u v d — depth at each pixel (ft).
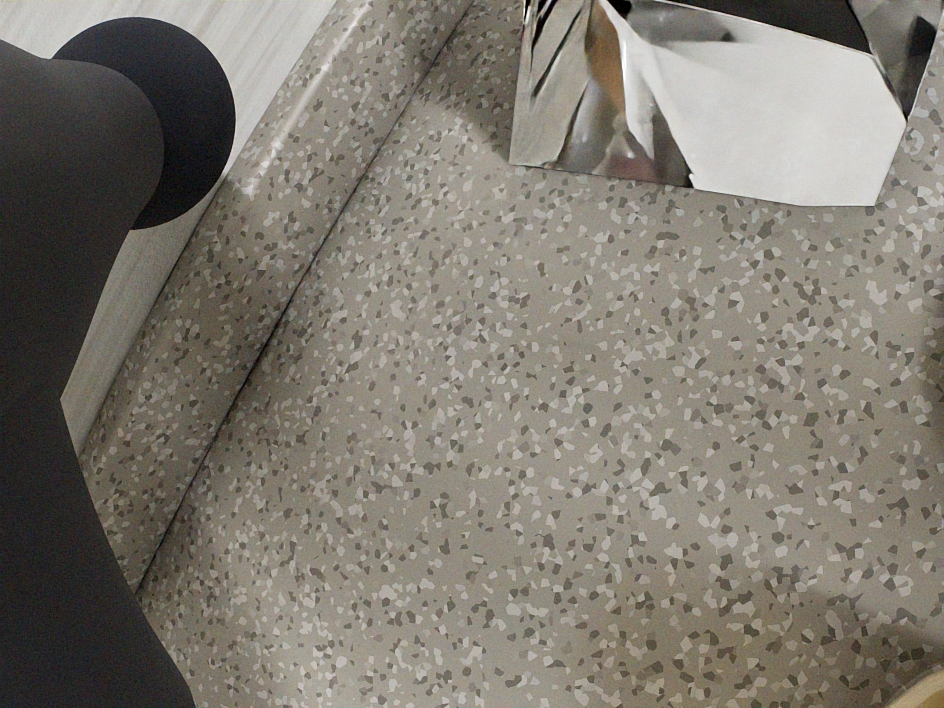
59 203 0.214
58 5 0.564
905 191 0.567
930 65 0.579
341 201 0.836
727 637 0.546
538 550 0.638
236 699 0.743
